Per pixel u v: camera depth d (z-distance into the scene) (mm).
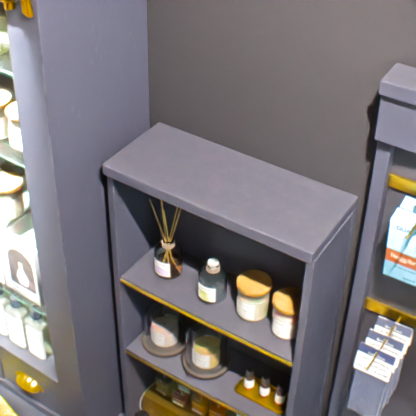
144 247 1978
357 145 1593
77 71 1618
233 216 1577
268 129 1715
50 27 1505
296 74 1610
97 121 1730
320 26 1529
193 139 1830
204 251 1958
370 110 1540
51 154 1623
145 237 1967
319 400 1947
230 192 1649
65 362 1990
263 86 1674
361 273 1663
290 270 1808
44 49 1508
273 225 1553
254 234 1546
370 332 1625
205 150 1790
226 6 1643
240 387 1930
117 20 1687
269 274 1856
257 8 1599
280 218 1572
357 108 1557
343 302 1799
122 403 2240
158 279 1909
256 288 1742
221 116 1780
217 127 1802
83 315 1909
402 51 1445
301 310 1581
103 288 1956
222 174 1707
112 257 1951
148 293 1872
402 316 1671
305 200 1626
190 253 1994
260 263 1858
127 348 2050
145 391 2217
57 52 1545
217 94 1760
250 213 1587
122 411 2258
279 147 1718
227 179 1691
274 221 1564
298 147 1687
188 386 1951
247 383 1908
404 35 1429
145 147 1798
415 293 1633
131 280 1904
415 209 1452
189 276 1920
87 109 1685
